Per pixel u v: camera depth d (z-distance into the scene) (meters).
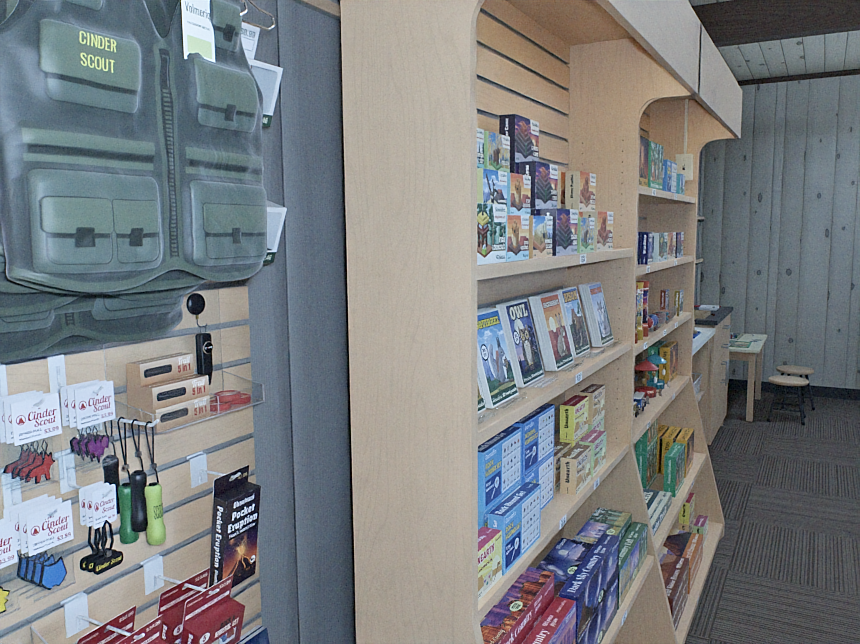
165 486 1.256
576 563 1.851
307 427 1.633
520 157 1.660
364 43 1.227
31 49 0.645
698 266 6.656
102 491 1.049
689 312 3.266
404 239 1.233
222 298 1.354
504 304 1.603
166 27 0.819
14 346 0.828
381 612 1.348
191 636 1.135
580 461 1.862
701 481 3.343
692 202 3.145
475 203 1.184
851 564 3.185
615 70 2.177
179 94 0.787
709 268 6.613
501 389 1.451
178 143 0.792
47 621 1.073
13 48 0.639
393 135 1.221
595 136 2.228
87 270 0.692
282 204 1.520
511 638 1.394
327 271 1.670
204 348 1.275
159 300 0.989
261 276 1.474
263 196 0.911
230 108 0.847
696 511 3.370
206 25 0.818
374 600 1.352
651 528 2.305
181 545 1.312
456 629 1.273
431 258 1.213
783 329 6.380
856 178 5.991
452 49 1.152
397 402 1.278
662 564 2.586
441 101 1.172
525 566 1.497
